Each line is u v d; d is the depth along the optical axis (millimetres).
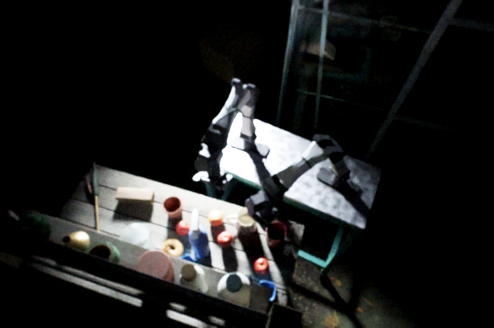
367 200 1441
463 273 2113
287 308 568
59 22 3345
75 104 2863
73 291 1557
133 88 2937
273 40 3464
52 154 2553
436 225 2302
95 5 3729
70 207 1428
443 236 2256
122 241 998
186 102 2917
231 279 723
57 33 3162
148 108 2856
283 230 1332
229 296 745
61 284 1452
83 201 1451
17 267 1174
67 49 3226
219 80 3094
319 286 2039
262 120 2820
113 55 3133
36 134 2661
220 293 770
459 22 1417
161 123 2764
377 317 1947
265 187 1142
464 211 2370
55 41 3231
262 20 3678
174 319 1108
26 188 2358
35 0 3654
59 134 2668
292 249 1349
